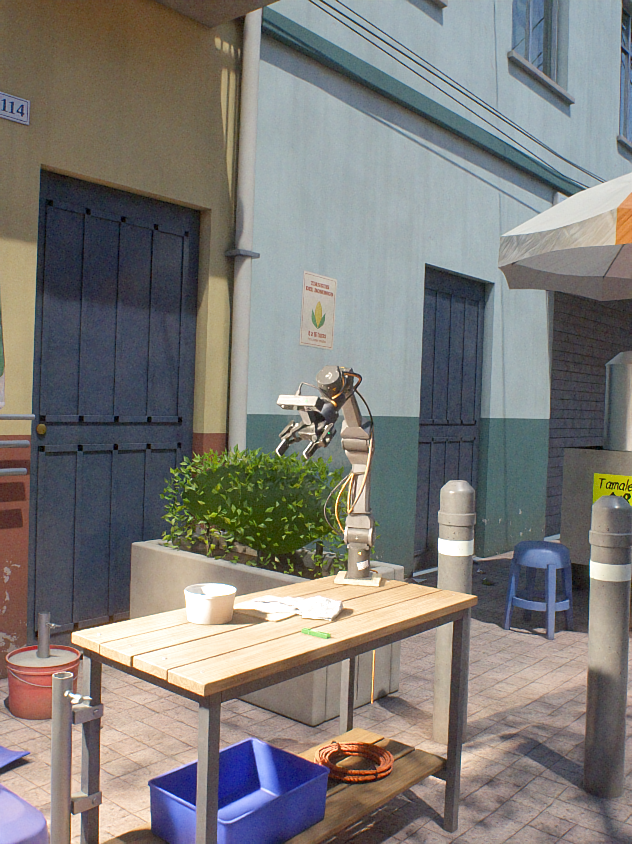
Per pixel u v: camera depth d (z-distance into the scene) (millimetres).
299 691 2932
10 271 3209
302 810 1818
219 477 3421
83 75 3419
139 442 3831
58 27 3315
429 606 2078
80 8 3390
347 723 2435
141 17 3632
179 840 1729
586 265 5241
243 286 4059
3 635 3246
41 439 3435
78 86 3403
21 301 3251
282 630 1816
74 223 3512
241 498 3311
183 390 4024
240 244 4056
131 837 1774
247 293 4071
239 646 1685
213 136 3997
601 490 4774
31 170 3257
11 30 3157
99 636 1714
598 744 2422
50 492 3478
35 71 3247
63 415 3503
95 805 1744
